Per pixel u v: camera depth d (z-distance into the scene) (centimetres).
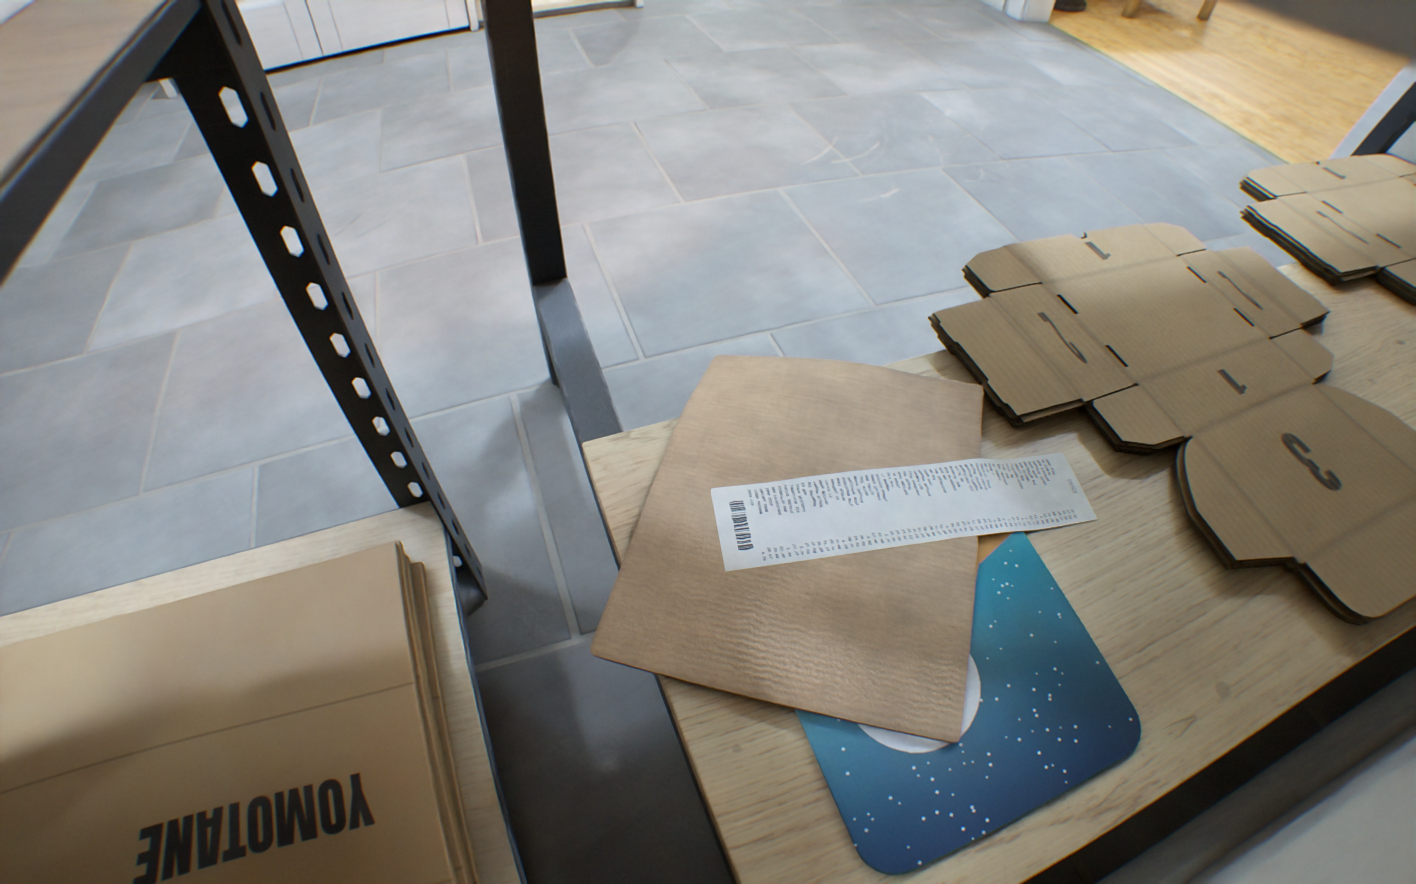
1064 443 48.8
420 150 109.9
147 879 29.2
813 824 32.2
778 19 157.8
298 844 31.0
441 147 110.4
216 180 106.5
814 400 49.7
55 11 16.5
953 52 149.5
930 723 35.1
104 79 13.2
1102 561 42.3
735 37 147.3
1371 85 166.6
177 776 32.6
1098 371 51.8
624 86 126.5
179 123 123.9
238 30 22.2
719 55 138.8
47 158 10.9
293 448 68.0
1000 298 57.1
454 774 37.1
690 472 45.4
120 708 34.7
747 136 113.0
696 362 77.2
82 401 71.6
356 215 96.8
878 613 39.3
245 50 22.7
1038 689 36.5
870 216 97.9
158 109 129.7
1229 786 47.5
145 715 34.6
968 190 104.8
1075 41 166.7
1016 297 57.3
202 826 31.0
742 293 85.3
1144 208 106.4
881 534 42.5
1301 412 49.9
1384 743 40.8
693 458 46.1
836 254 91.4
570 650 55.6
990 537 43.1
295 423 70.2
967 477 45.7
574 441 69.7
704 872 44.7
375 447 44.4
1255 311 58.7
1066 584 41.2
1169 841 43.5
